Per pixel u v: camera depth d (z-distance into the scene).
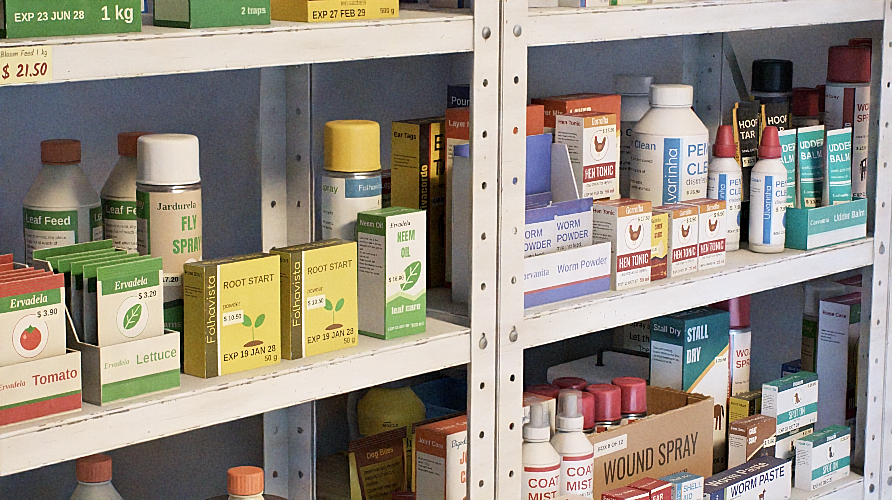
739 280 2.349
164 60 1.679
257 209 3.783
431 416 3.934
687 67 2.731
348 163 1.970
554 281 2.121
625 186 2.516
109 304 1.696
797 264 2.437
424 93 4.082
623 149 2.510
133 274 1.714
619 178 2.517
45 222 1.884
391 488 2.309
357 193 1.975
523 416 2.292
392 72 4.006
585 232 2.179
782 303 3.664
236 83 3.707
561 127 2.225
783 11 2.349
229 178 3.722
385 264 1.937
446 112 2.178
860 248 2.541
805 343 2.815
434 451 2.186
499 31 1.987
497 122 1.995
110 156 3.513
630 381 2.444
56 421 1.643
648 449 2.425
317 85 3.859
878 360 2.601
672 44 3.757
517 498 2.089
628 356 3.514
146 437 1.713
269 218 2.197
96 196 1.911
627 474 2.398
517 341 2.058
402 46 1.887
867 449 2.607
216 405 1.768
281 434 2.249
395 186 2.198
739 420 2.539
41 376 1.641
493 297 2.022
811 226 2.460
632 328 3.899
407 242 1.954
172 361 1.742
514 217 2.031
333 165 1.976
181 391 1.744
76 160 1.901
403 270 1.955
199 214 1.826
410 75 4.045
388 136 4.020
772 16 2.334
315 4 1.832
